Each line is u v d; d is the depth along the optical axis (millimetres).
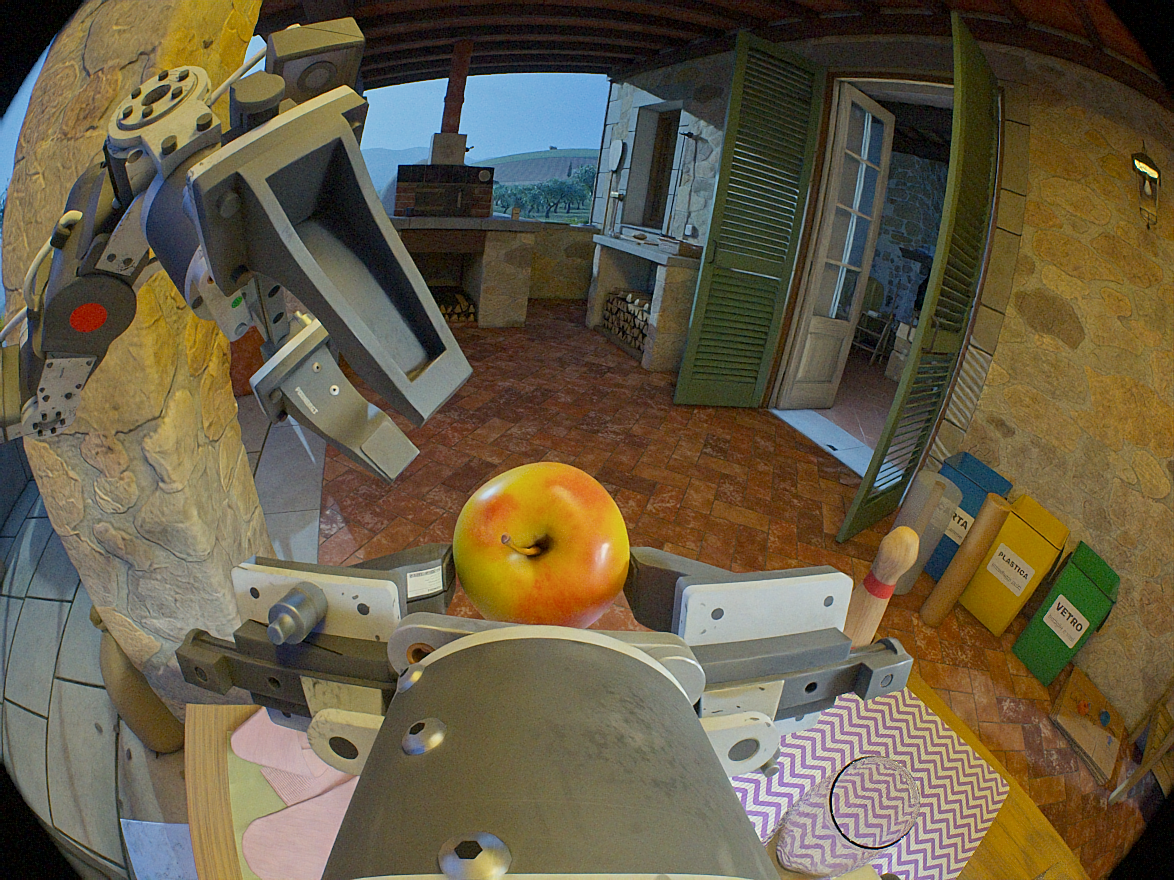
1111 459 1122
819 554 1925
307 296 90
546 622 139
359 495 1861
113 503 407
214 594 548
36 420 136
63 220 88
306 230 93
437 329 108
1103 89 524
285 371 168
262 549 826
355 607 89
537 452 2386
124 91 191
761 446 2799
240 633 79
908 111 4350
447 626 74
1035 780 743
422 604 138
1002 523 1273
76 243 100
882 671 88
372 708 74
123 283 130
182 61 240
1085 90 657
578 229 5255
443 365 110
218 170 62
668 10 2506
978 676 1264
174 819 488
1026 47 852
